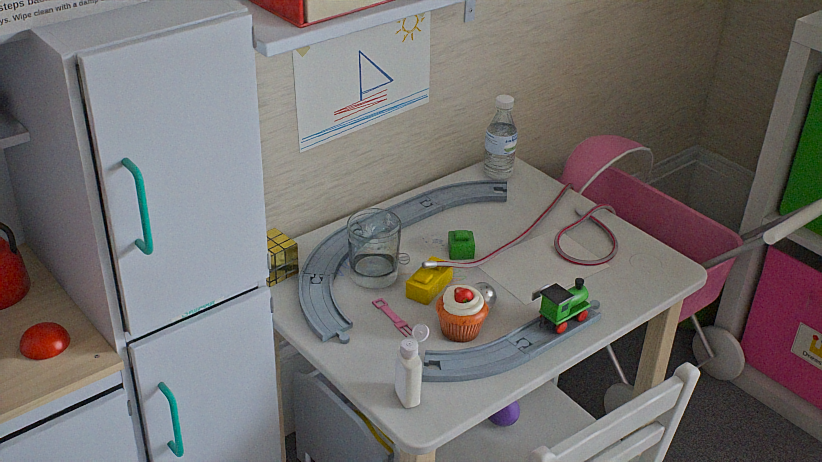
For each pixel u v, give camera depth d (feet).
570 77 6.313
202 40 3.195
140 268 3.467
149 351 3.678
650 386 5.451
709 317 6.871
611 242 5.258
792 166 5.752
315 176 5.251
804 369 6.185
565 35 6.077
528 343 4.516
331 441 5.422
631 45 6.588
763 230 5.786
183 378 3.861
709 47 7.250
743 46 7.168
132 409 3.820
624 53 6.579
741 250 4.981
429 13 5.228
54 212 3.646
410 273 4.971
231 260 3.732
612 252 5.132
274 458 4.478
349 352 4.464
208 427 4.090
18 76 3.392
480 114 5.902
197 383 3.925
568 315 4.560
